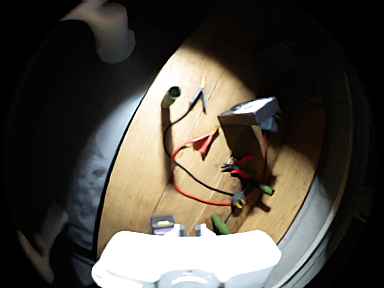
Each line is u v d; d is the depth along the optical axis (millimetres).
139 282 72
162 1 710
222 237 138
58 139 325
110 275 73
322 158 327
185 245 126
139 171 322
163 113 308
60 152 339
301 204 330
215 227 465
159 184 348
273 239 360
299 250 267
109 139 411
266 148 448
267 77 390
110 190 304
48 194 333
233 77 345
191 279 78
